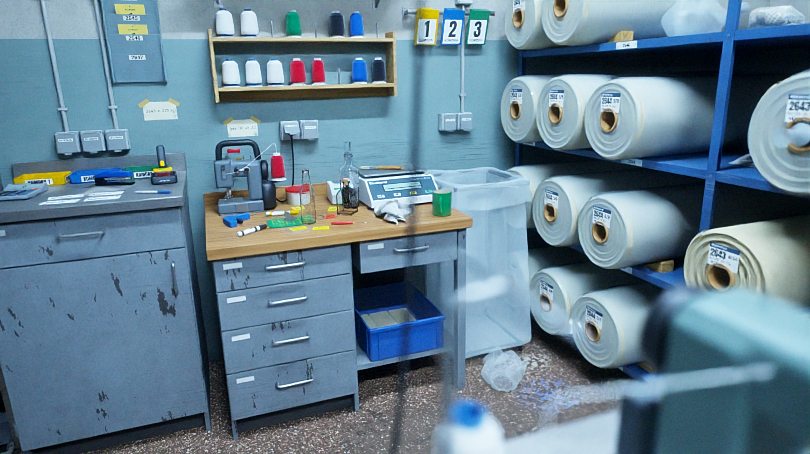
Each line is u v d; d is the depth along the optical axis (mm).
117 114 2214
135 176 2146
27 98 2093
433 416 2144
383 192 2280
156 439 2044
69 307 1791
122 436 2016
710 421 412
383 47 2535
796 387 351
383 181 2315
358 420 2130
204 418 2113
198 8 2226
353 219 2124
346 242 1950
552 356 2580
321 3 2391
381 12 2493
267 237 1906
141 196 1818
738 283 1580
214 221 2143
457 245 2155
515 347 2674
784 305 416
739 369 385
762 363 371
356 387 2161
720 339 399
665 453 460
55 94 2122
